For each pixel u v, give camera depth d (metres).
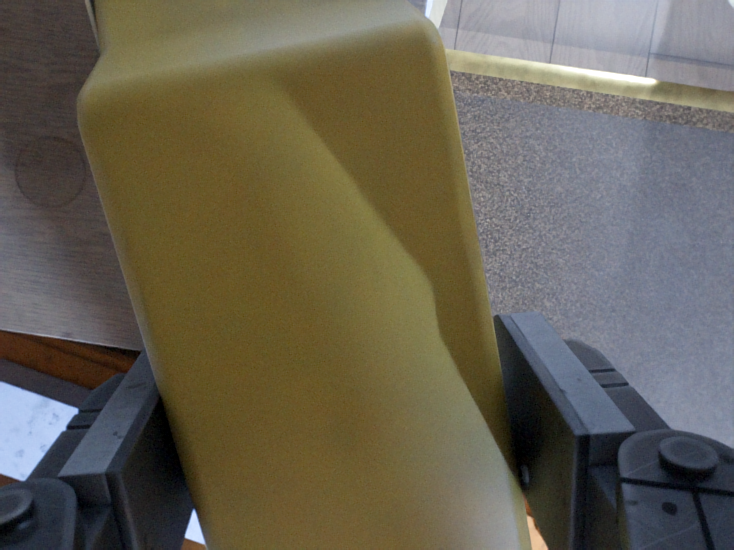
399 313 0.079
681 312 1.219
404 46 0.073
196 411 0.079
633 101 1.206
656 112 1.206
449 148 0.076
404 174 0.076
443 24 1.204
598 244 1.216
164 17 0.089
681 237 1.214
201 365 0.078
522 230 1.216
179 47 0.081
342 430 0.082
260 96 0.072
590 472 0.066
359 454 0.082
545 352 0.084
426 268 0.079
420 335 0.080
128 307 0.444
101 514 0.065
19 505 0.057
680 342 1.221
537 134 1.210
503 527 0.087
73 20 0.437
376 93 0.074
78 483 0.065
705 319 1.219
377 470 0.083
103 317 0.444
